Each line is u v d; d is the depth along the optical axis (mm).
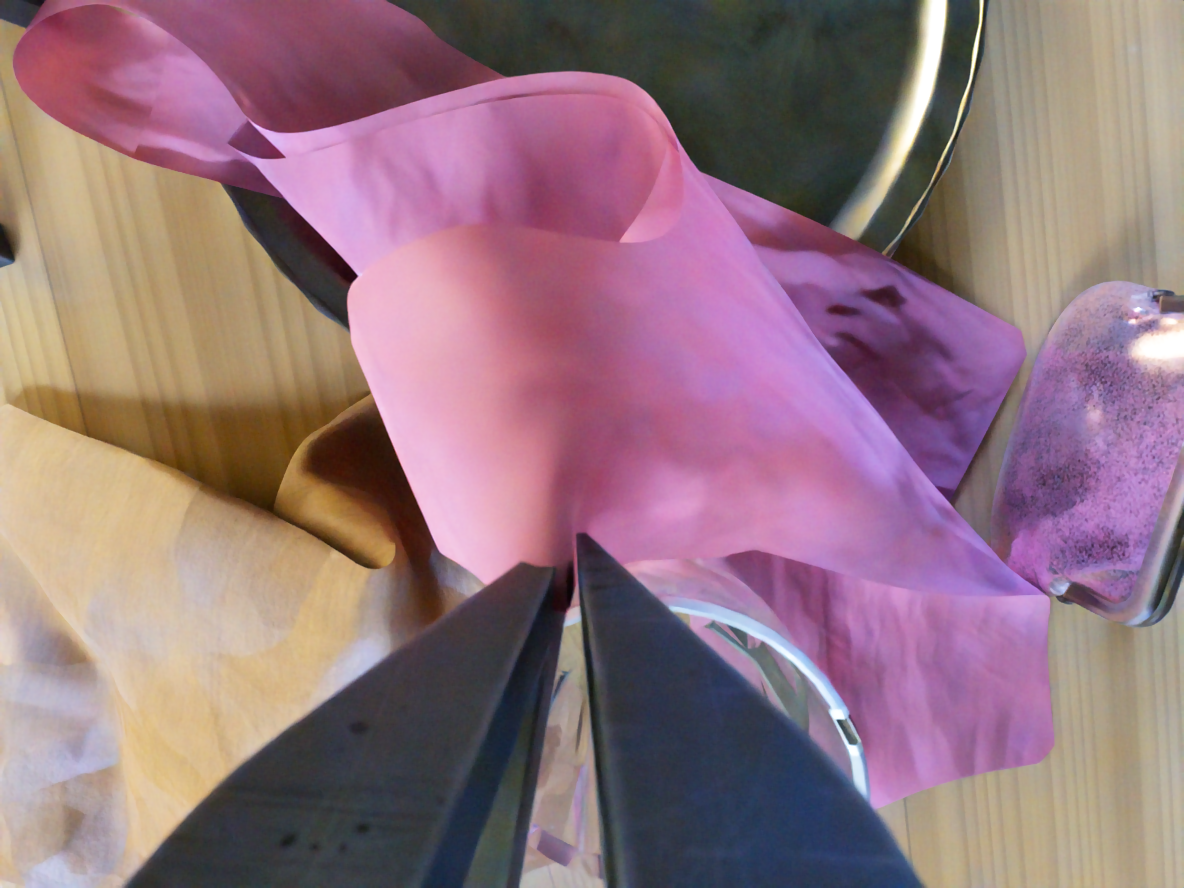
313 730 66
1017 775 313
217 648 257
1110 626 304
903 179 268
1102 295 264
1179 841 317
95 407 297
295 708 247
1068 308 275
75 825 314
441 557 303
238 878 50
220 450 299
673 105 275
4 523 286
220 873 50
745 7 269
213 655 259
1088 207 281
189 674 267
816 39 271
